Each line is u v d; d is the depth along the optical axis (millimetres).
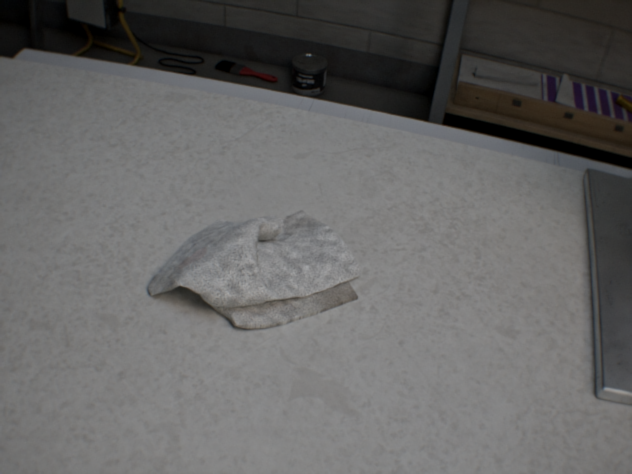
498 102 1865
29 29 2462
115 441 453
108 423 462
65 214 610
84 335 515
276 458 456
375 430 478
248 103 762
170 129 716
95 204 623
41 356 497
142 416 470
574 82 2034
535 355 537
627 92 2088
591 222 644
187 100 758
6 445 439
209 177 664
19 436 446
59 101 741
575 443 479
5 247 574
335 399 495
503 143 753
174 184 652
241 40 2327
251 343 525
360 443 469
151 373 497
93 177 651
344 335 538
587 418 495
